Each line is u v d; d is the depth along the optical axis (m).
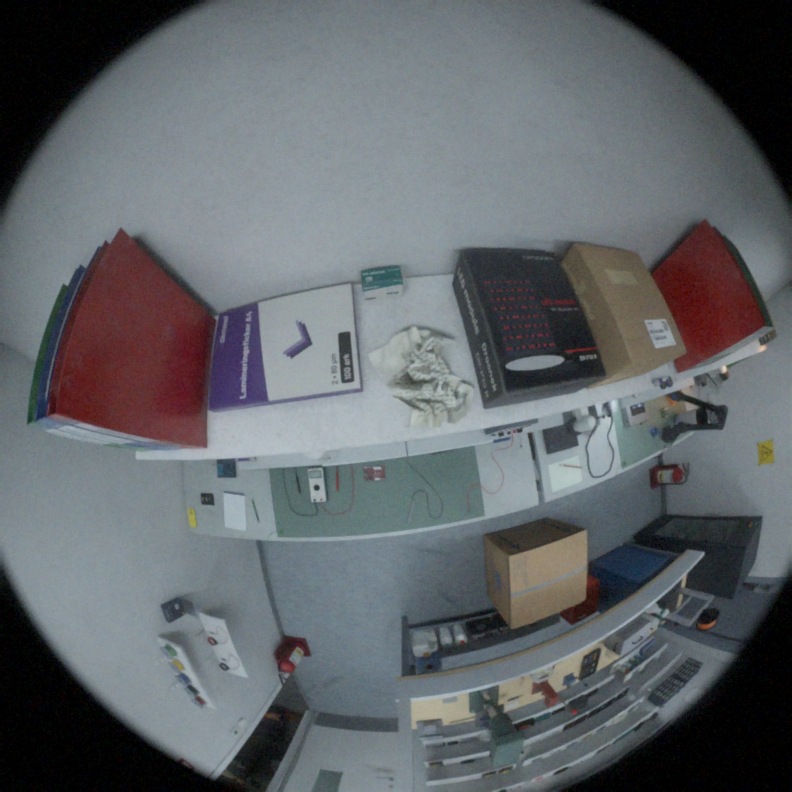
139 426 0.257
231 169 0.223
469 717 0.705
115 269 0.201
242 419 0.434
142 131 0.097
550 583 1.250
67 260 0.172
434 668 1.217
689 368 0.404
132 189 0.165
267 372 0.435
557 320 0.369
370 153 0.256
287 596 1.753
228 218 0.300
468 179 0.308
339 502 1.184
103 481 0.624
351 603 1.751
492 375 0.373
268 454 0.417
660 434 1.213
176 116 0.109
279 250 0.397
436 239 0.434
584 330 0.365
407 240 0.430
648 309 0.336
